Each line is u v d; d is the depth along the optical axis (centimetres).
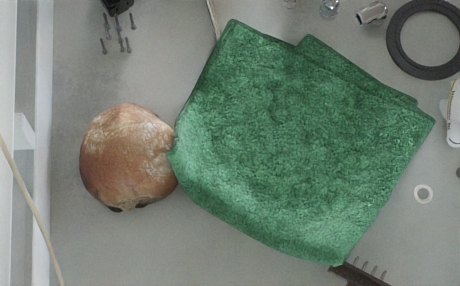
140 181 98.5
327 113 103.5
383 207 102.6
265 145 102.6
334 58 105.5
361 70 105.1
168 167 98.9
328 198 101.1
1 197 88.3
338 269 98.5
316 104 103.7
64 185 103.2
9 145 91.3
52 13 107.6
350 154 102.3
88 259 101.2
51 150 104.1
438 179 103.3
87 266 101.0
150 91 105.8
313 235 98.4
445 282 100.6
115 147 97.8
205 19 107.9
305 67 104.8
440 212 102.4
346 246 96.9
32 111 100.0
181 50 107.0
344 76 104.5
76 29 107.6
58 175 103.4
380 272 100.8
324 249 96.9
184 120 102.0
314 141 102.7
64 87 105.9
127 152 97.6
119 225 102.1
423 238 101.7
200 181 99.9
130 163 97.8
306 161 102.2
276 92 104.1
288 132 103.0
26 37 102.1
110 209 101.1
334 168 102.0
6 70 91.8
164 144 98.8
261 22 107.9
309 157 102.3
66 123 104.9
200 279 100.6
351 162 102.1
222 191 100.3
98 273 100.8
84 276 100.7
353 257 101.2
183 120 101.8
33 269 95.9
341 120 103.3
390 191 100.0
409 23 107.8
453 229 102.0
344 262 98.6
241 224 99.9
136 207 101.2
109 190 98.6
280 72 104.7
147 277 100.7
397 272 100.8
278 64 104.9
